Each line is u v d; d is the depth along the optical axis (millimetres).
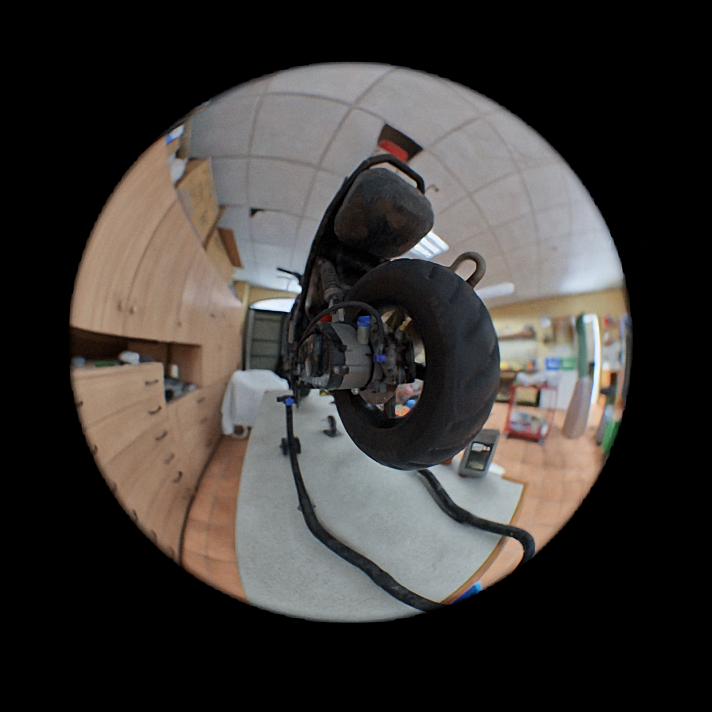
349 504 279
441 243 1515
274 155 487
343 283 520
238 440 1348
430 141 338
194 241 570
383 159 225
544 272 1058
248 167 521
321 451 549
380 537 162
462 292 150
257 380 1844
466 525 124
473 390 125
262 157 474
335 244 517
